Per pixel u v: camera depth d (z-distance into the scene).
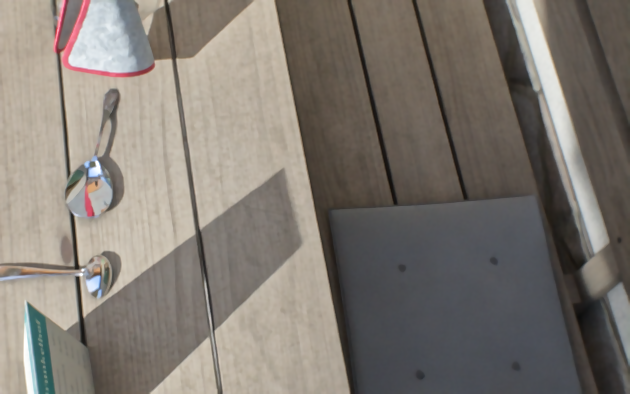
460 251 1.385
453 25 1.582
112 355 1.050
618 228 1.250
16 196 1.122
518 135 1.503
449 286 1.363
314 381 1.044
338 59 1.550
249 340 1.061
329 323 1.071
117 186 1.131
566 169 1.493
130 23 1.065
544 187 1.578
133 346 1.055
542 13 1.402
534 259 1.385
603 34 1.228
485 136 1.501
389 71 1.543
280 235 1.111
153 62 1.163
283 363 1.051
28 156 1.143
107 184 1.123
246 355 1.054
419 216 1.408
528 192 1.464
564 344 1.339
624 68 1.185
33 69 1.191
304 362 1.052
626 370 1.369
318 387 1.042
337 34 1.569
